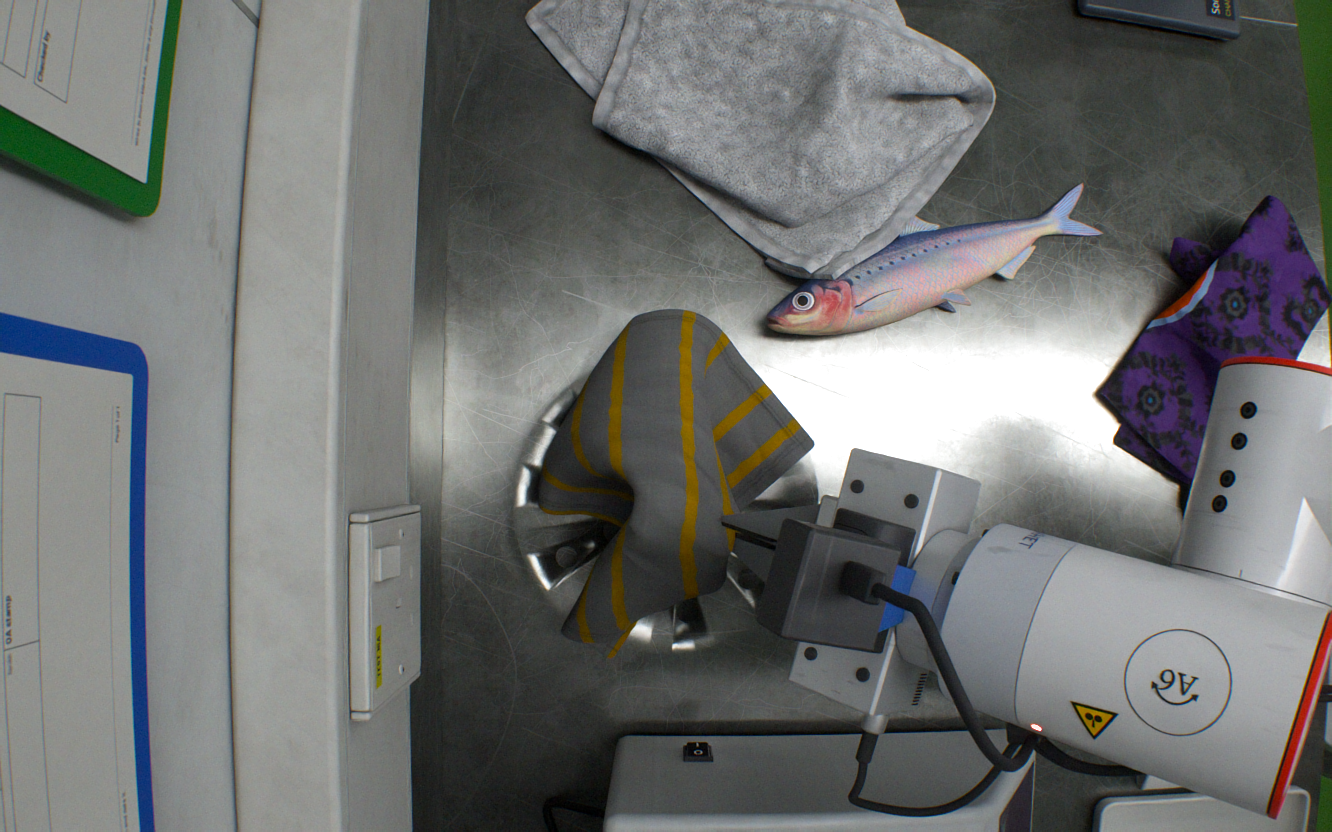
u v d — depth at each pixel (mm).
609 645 562
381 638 388
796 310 582
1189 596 316
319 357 362
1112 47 628
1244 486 388
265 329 363
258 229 365
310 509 359
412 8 452
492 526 610
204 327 341
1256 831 594
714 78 612
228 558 362
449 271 619
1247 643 293
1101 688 317
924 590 377
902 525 396
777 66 599
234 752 355
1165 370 608
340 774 357
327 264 364
